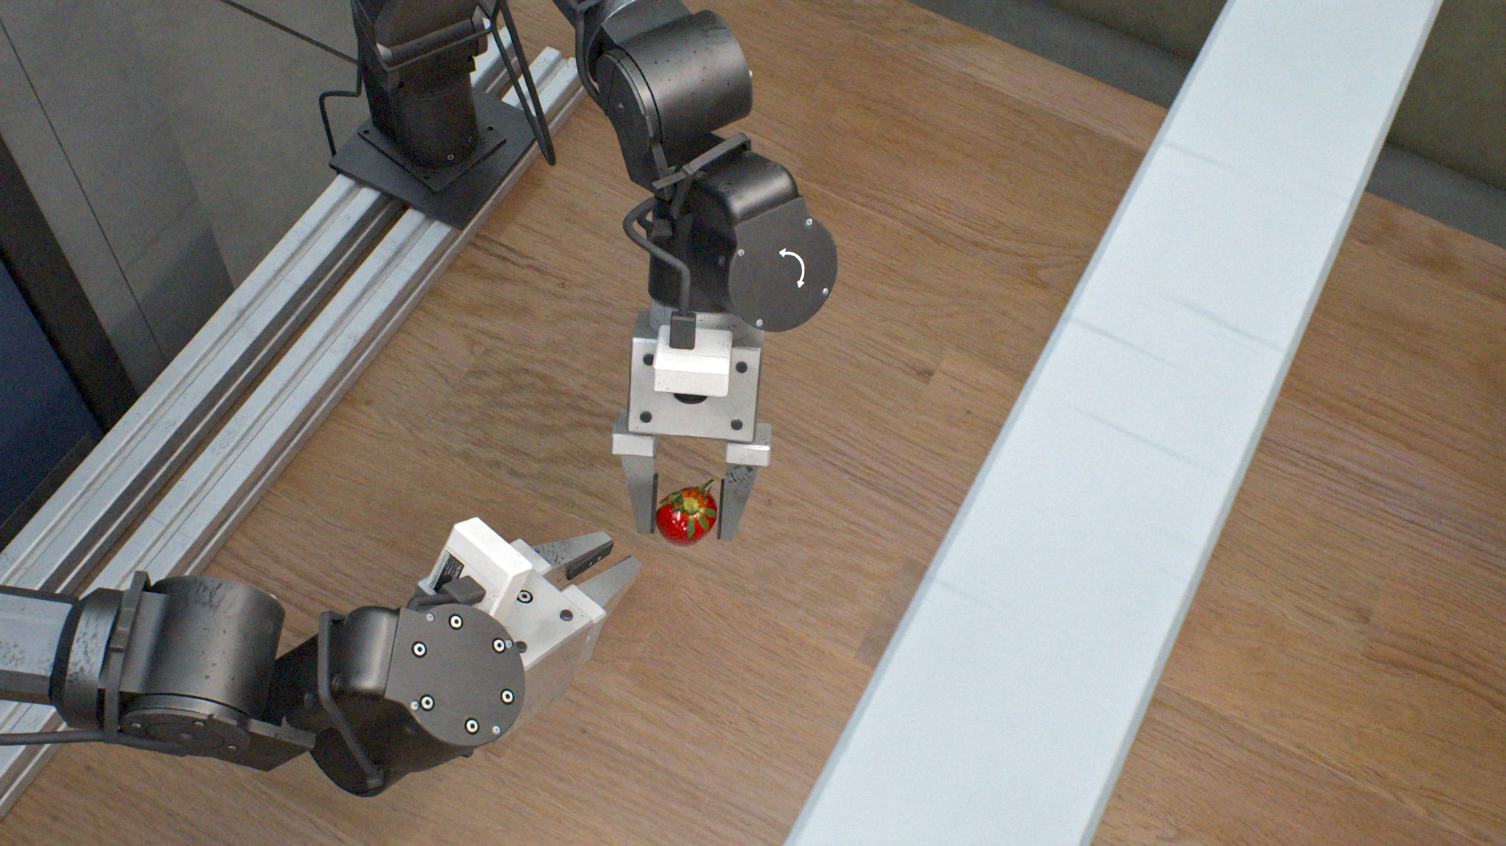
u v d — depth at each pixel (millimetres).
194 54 2388
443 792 1028
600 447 1171
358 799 1023
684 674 1079
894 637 223
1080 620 224
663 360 732
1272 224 264
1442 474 1193
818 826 207
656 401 794
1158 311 253
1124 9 2467
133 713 600
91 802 1014
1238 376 247
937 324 1244
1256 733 1076
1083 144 1351
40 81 1366
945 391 1211
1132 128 1363
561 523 1136
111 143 1488
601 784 1036
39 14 1329
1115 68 2465
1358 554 1153
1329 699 1092
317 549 1116
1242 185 268
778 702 1072
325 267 1209
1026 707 217
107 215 1531
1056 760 213
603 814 1026
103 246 1547
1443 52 2241
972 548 229
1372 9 292
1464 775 1068
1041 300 1261
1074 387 245
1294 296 256
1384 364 1244
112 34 1422
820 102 1362
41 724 999
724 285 714
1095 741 215
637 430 800
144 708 598
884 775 211
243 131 2313
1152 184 267
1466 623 1128
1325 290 1280
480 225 1270
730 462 814
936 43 1406
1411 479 1189
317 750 672
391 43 1112
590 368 1207
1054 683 219
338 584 1102
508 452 1165
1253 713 1084
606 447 1171
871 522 1148
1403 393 1230
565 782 1036
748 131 1341
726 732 1059
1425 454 1202
